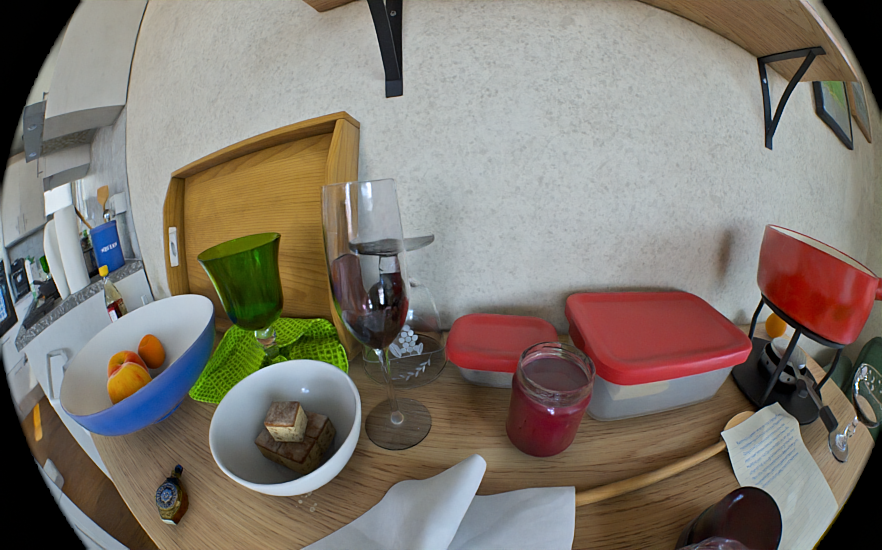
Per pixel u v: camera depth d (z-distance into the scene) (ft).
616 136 0.900
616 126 0.884
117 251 1.397
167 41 0.816
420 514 0.377
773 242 0.537
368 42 0.881
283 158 1.072
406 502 0.433
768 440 0.365
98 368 0.457
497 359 0.832
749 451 0.378
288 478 0.518
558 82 0.861
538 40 0.802
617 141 0.907
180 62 0.911
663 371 0.574
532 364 0.706
